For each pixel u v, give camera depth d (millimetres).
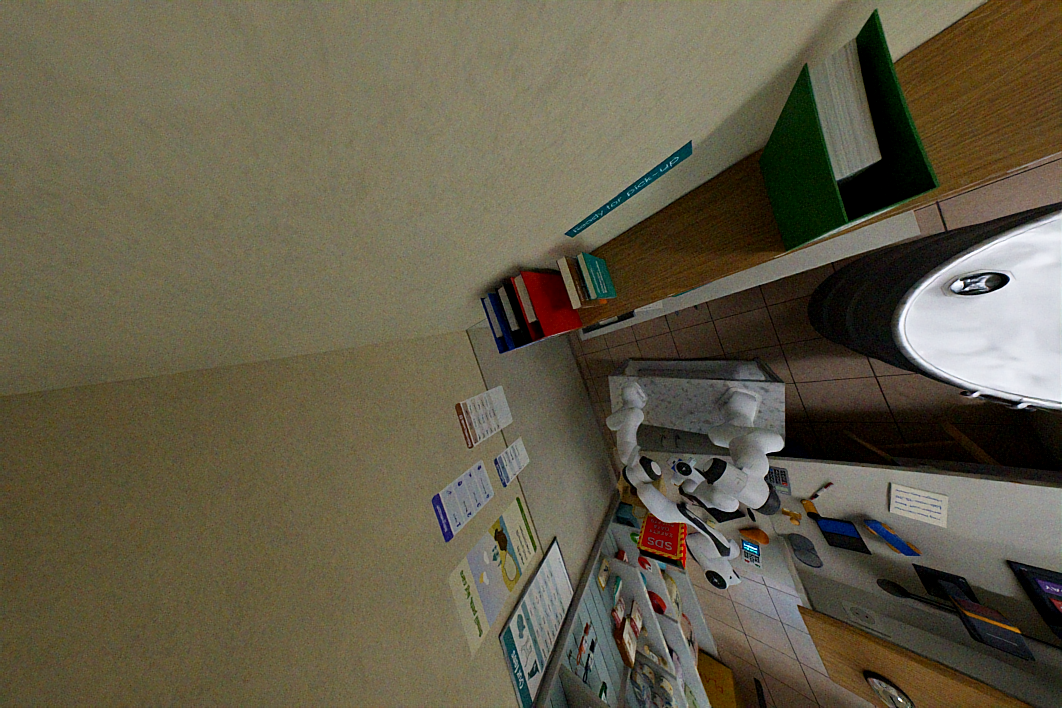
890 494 1049
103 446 653
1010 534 941
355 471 971
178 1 171
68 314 403
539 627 1424
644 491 1157
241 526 755
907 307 865
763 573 1393
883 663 967
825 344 1534
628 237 781
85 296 375
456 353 1476
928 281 836
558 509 1809
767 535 1315
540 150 352
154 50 185
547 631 1459
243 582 739
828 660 1059
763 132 518
